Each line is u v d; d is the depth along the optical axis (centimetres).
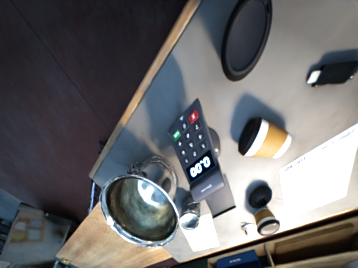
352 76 23.0
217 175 28.3
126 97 84.6
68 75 80.7
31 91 88.7
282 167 36.1
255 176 38.8
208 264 200.7
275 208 45.9
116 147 37.9
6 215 203.4
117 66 75.4
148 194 43.9
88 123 98.1
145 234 41.0
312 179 37.3
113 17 63.9
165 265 259.8
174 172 40.5
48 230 149.9
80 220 187.9
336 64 22.2
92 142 107.7
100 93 84.9
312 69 23.7
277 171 37.0
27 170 136.5
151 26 64.3
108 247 82.9
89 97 87.0
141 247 77.6
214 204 47.8
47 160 125.0
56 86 85.2
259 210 46.4
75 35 69.3
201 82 26.6
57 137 108.4
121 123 33.5
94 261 102.7
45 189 152.7
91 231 72.0
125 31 66.3
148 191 43.0
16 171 139.3
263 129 27.2
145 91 28.7
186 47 23.7
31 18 67.2
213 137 32.7
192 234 62.3
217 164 28.5
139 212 43.6
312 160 33.9
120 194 34.3
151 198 45.0
